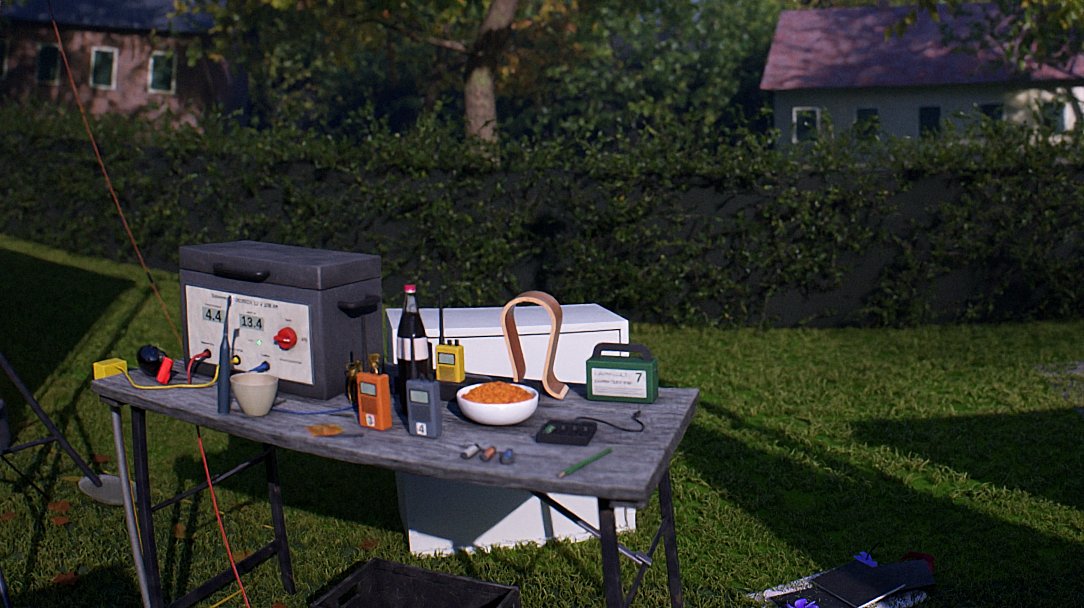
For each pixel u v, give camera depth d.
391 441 1.278
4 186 6.290
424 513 2.123
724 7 45.967
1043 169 5.864
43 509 1.661
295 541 1.994
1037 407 3.687
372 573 1.567
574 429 1.425
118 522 1.773
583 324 2.490
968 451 3.193
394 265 6.047
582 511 2.378
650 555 1.469
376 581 1.574
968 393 4.085
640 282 5.956
